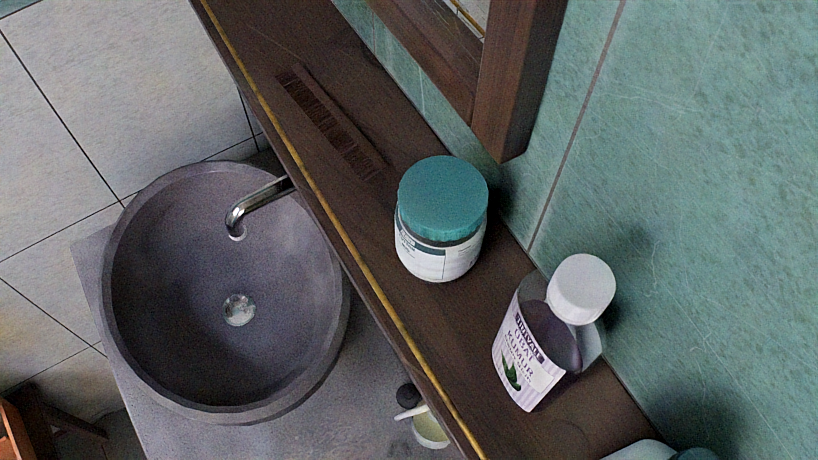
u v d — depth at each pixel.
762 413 0.302
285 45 0.589
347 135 0.536
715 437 0.355
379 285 0.472
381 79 0.570
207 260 0.926
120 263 0.822
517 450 0.415
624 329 0.403
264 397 0.787
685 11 0.232
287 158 0.525
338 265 0.801
